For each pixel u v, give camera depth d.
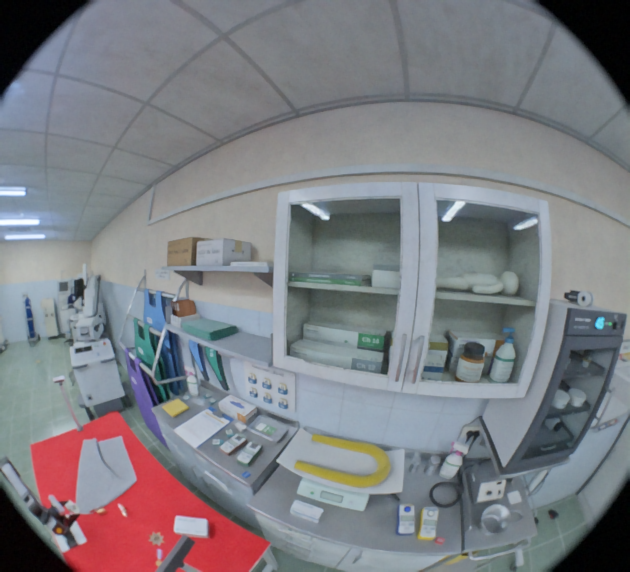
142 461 0.640
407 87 0.568
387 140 0.747
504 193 0.368
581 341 0.220
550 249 0.317
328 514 0.505
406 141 0.713
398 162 0.744
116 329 2.524
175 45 0.265
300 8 0.218
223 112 0.796
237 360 1.202
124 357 2.473
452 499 0.453
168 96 0.549
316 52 0.441
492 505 0.304
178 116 0.730
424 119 0.656
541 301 0.345
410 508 0.460
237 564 0.259
